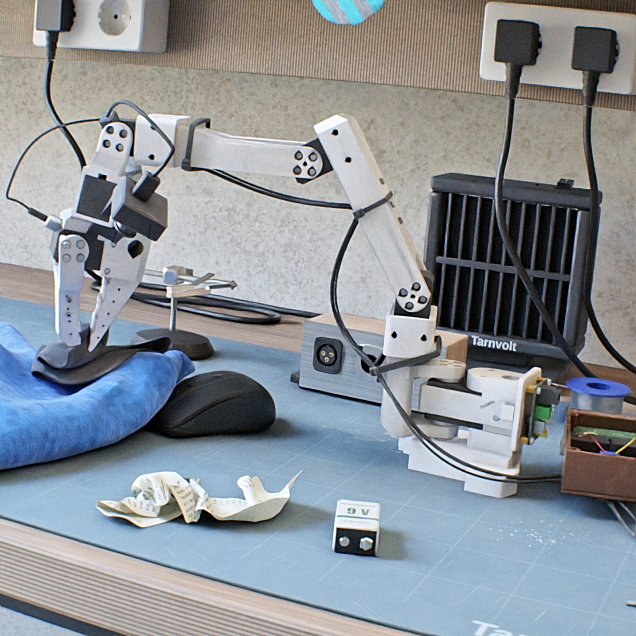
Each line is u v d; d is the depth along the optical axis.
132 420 0.849
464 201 1.106
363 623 0.614
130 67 1.412
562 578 0.681
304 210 1.350
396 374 0.834
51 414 0.798
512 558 0.706
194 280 1.100
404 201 1.300
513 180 1.142
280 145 0.811
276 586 0.644
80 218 0.844
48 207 1.493
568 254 1.084
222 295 1.410
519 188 1.085
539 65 0.980
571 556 0.715
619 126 1.192
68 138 1.156
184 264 1.424
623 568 0.700
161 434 0.885
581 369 1.028
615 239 1.213
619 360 1.133
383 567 0.681
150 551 0.675
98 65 1.430
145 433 0.884
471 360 1.142
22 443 0.773
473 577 0.675
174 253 1.428
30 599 0.682
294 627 0.611
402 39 1.074
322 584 0.652
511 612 0.632
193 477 0.801
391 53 1.081
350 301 1.345
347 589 0.648
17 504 0.724
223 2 1.140
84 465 0.805
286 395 1.016
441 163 1.276
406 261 0.814
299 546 0.701
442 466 0.842
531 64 0.969
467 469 0.815
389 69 1.084
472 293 1.120
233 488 0.787
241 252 1.391
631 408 1.069
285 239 1.365
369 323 1.028
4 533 0.685
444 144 1.271
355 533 0.692
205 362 1.101
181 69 1.384
